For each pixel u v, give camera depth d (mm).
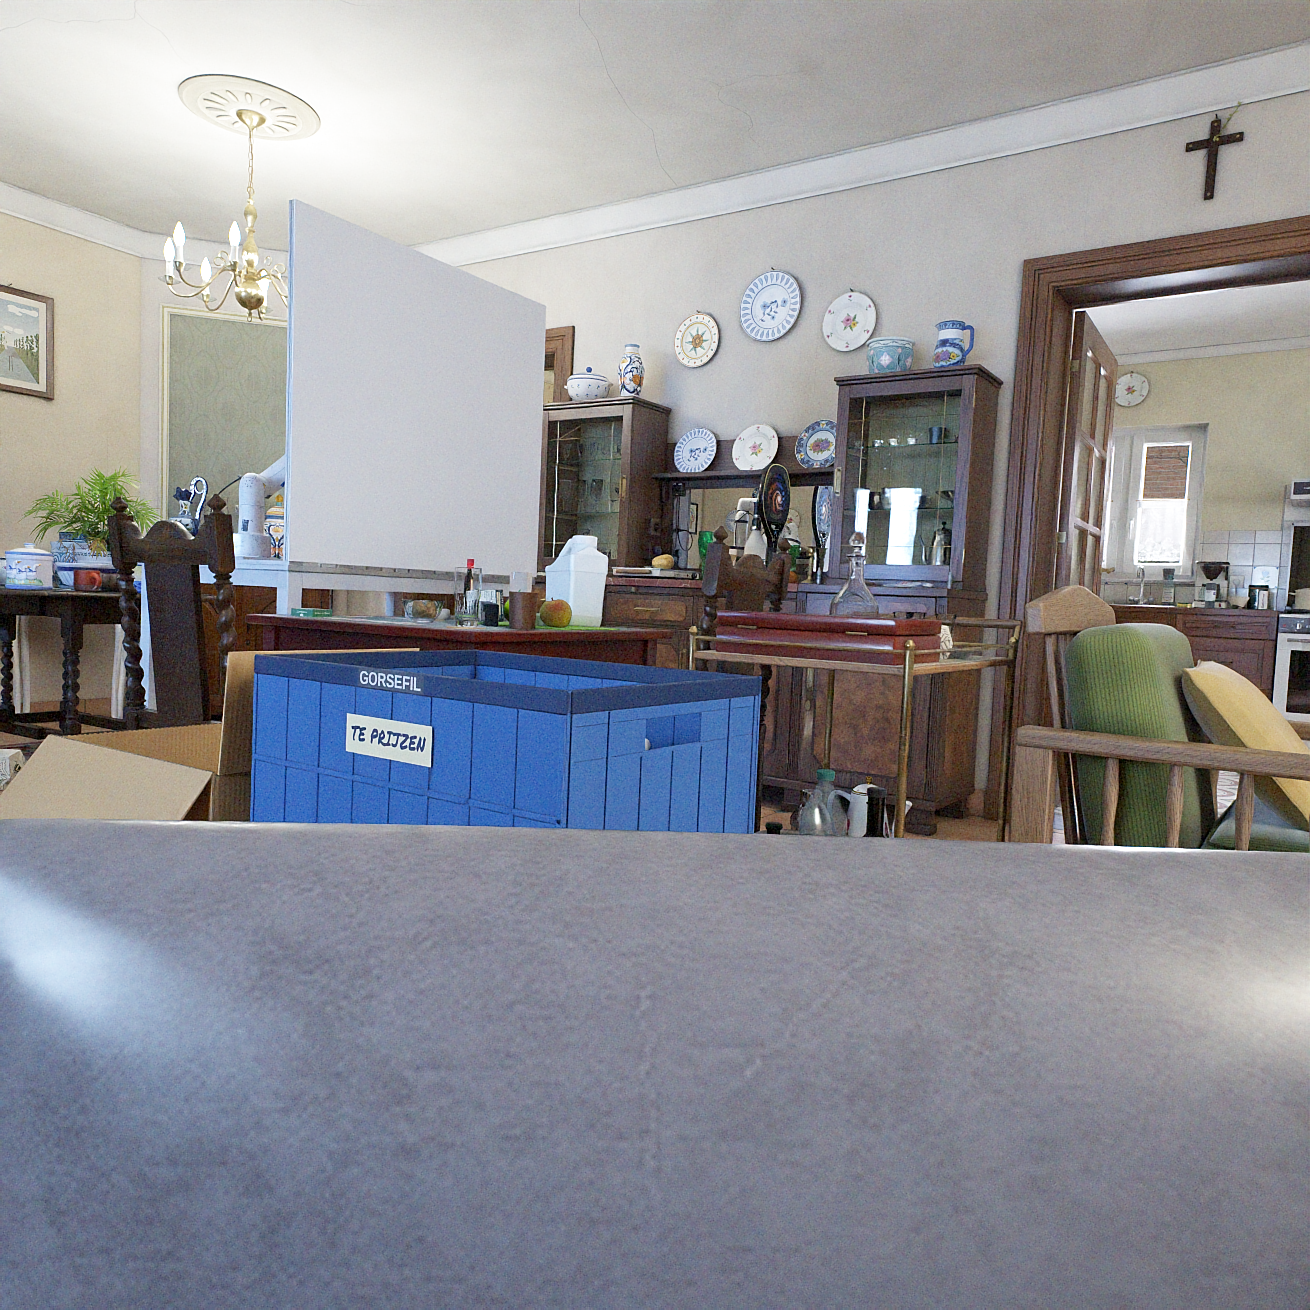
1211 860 417
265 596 5645
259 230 5552
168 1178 327
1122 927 372
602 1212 306
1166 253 3671
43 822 388
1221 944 369
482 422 3429
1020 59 3518
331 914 357
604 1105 319
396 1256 309
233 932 353
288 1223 317
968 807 4102
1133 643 1920
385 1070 328
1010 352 3987
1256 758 1736
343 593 6165
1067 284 3858
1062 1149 313
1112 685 1931
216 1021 339
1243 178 3558
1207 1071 331
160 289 5809
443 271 3239
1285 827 1936
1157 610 6716
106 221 5524
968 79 3655
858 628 1797
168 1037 339
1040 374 3912
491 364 3447
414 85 3874
